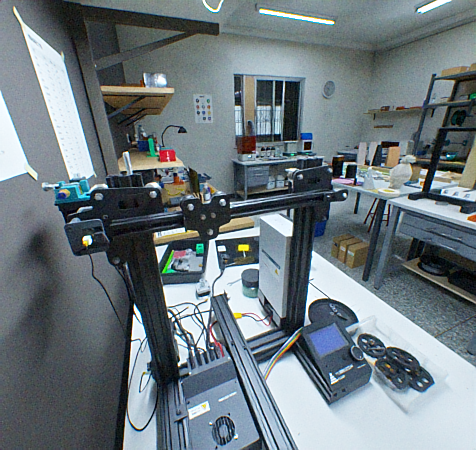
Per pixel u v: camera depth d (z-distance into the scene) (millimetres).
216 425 357
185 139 3565
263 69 3639
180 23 755
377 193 1613
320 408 407
